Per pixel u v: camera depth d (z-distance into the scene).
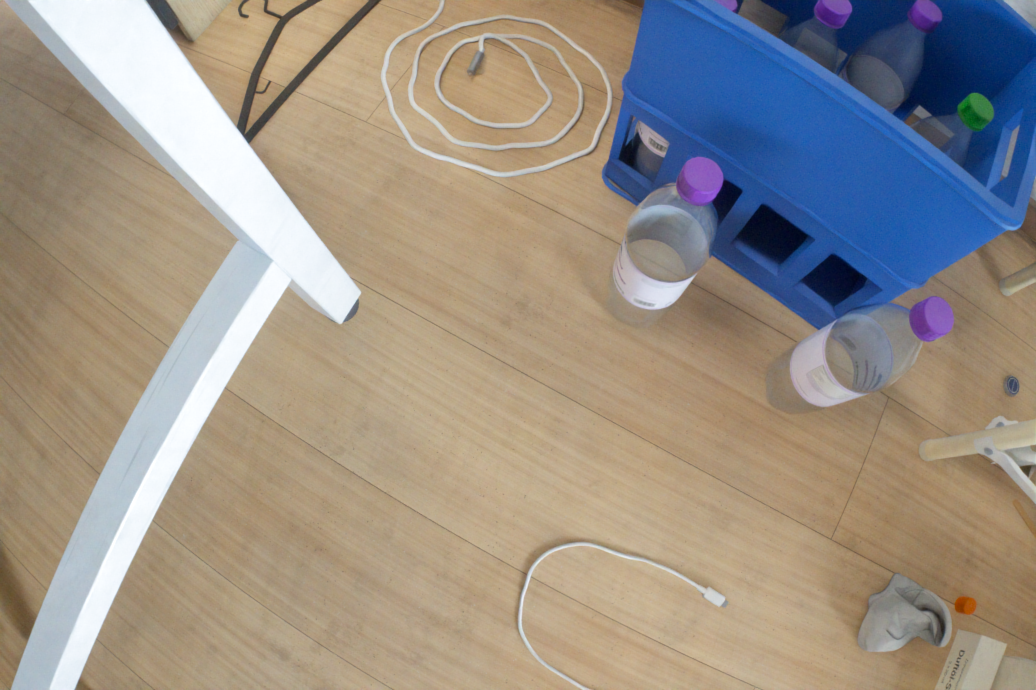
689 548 0.648
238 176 0.388
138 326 0.707
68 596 0.420
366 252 0.728
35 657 0.404
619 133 0.648
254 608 0.629
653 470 0.668
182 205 0.747
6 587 0.621
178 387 0.464
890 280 0.533
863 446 0.672
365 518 0.656
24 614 0.613
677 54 0.474
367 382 0.691
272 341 0.702
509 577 0.642
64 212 0.749
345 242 0.731
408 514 0.657
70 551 0.429
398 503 0.660
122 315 0.711
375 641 0.624
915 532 0.647
